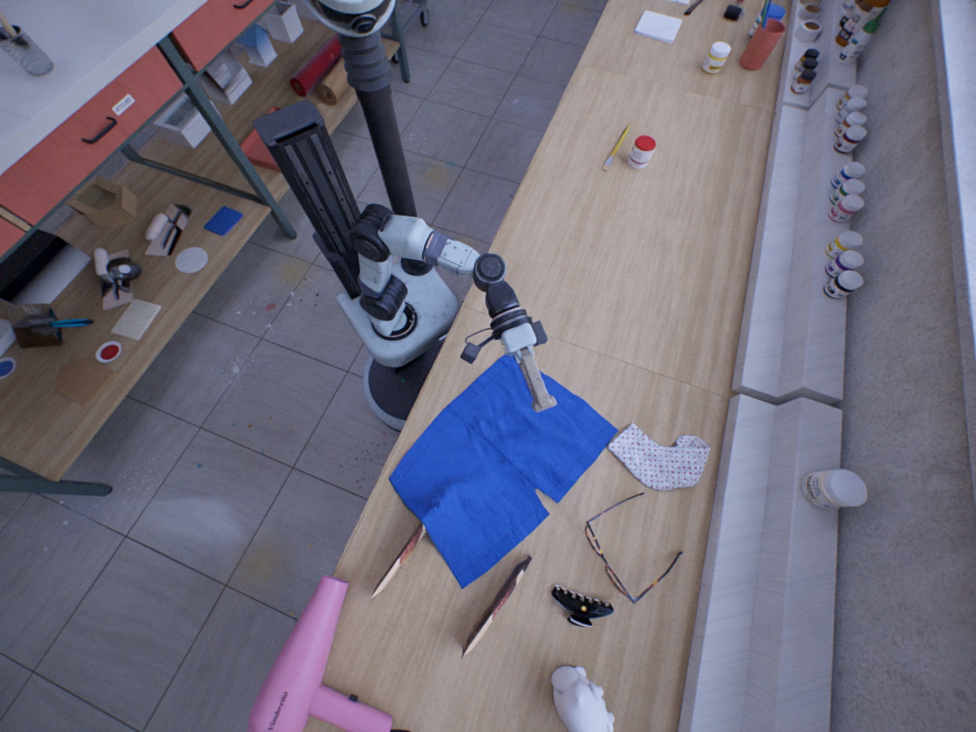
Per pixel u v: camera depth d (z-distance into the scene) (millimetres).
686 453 725
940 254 624
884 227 763
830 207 863
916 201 709
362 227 573
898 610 500
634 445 749
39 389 1354
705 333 853
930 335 591
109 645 1256
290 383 1602
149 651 1250
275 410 1558
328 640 594
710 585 640
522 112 2248
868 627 528
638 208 987
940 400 543
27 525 1388
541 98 2296
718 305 880
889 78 918
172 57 1135
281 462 1482
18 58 907
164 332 1443
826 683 535
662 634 639
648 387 803
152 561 1349
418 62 2413
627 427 771
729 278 909
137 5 1061
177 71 1163
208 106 1280
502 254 928
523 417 763
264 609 1298
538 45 2491
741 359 806
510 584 614
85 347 1416
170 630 1273
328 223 727
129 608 1295
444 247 569
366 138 2154
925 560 491
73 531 1382
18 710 1191
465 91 2313
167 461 1478
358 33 455
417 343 903
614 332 851
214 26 1206
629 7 1328
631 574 672
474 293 886
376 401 1365
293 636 582
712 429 771
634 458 736
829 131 957
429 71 2381
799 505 623
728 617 619
